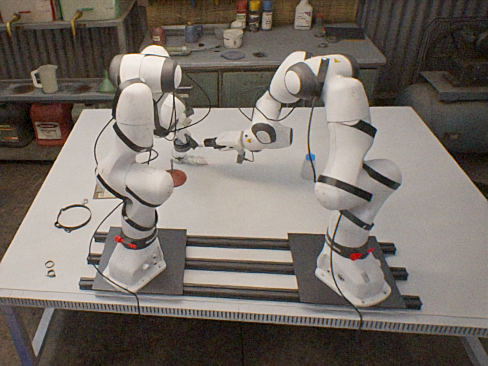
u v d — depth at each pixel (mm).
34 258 1598
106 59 3491
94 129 2379
